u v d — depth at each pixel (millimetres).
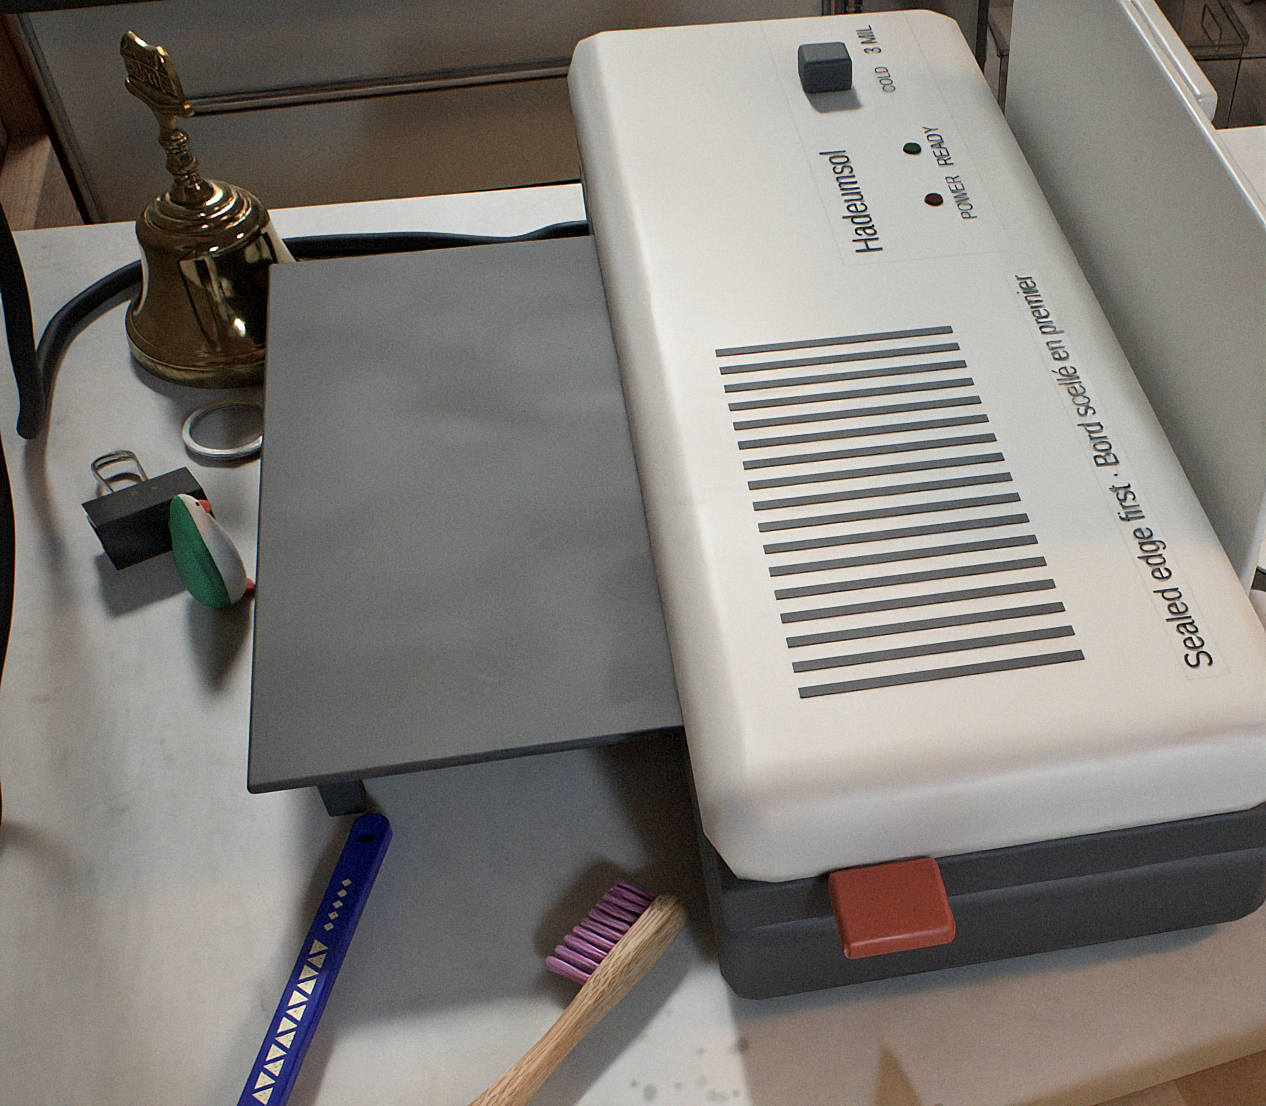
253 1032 391
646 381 429
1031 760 349
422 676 412
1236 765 359
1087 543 388
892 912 349
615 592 434
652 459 412
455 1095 382
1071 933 396
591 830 433
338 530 446
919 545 386
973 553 385
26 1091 379
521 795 440
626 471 466
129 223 608
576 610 429
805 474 401
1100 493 400
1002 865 371
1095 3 441
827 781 342
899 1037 396
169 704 457
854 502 395
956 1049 394
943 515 393
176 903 414
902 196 484
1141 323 443
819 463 404
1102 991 406
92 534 500
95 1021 391
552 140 922
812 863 351
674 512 396
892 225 473
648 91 518
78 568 490
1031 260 464
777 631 366
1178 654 366
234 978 400
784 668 359
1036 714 353
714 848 367
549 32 876
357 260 528
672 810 438
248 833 429
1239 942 417
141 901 414
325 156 893
